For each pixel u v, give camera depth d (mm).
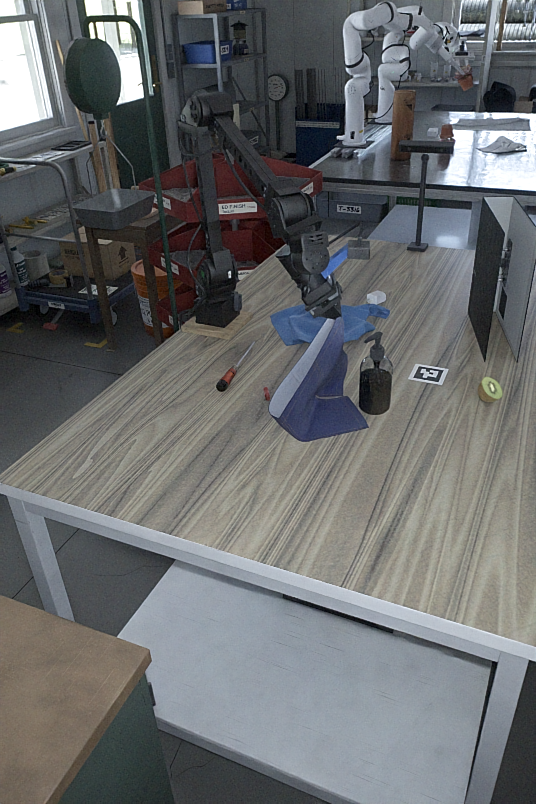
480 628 958
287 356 1668
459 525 1138
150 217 3183
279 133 6949
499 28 5747
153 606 1814
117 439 1389
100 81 2260
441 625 984
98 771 1016
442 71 6104
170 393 1538
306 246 1191
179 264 2816
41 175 4304
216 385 1525
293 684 1598
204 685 1605
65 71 2180
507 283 1709
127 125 5029
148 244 3156
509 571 1047
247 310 1909
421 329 1768
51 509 1273
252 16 6491
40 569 1410
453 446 1328
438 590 1020
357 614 1064
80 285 3842
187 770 1666
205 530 1150
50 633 1114
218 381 1529
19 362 3520
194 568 1926
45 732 966
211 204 1628
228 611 1790
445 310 1862
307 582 1059
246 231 2914
